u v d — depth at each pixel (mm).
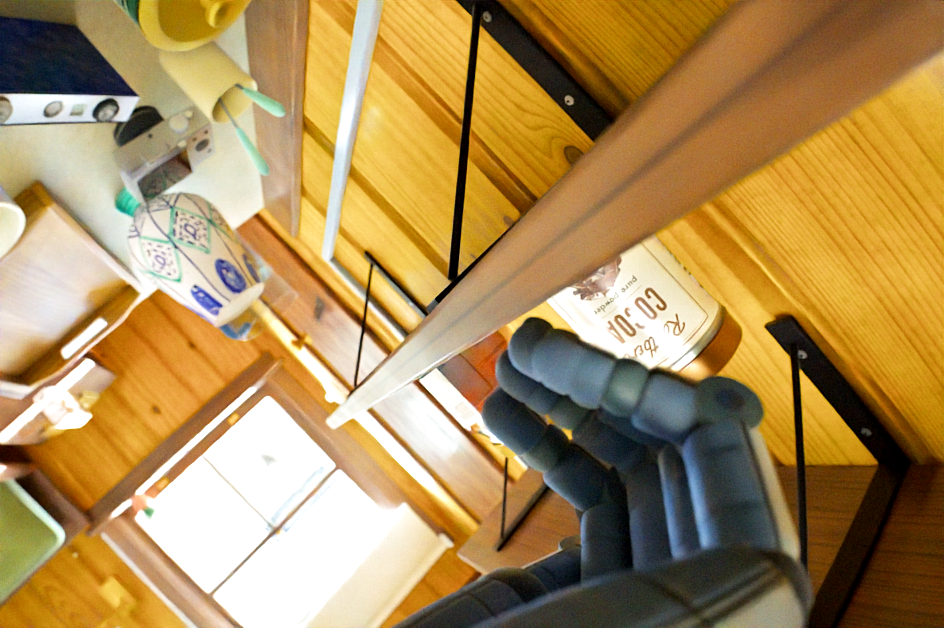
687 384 106
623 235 102
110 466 2193
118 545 2111
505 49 376
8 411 1686
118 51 475
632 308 331
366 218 779
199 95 515
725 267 379
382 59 498
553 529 732
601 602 69
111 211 666
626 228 100
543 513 797
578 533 673
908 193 256
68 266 663
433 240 675
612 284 330
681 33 288
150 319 2389
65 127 494
